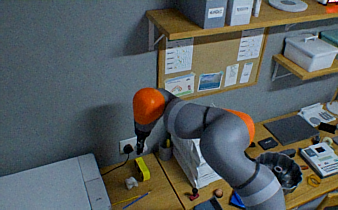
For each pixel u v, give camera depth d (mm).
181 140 1651
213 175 1687
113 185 1604
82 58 1324
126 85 1500
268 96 2057
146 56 1462
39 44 1212
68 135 1507
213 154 931
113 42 1348
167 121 1108
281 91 2091
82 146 1583
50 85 1325
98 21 1267
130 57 1426
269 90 2026
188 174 1665
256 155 1860
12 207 1260
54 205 1281
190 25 1231
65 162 1475
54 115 1413
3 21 1112
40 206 1273
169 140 1731
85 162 1490
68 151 1560
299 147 1946
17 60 1207
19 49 1189
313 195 1646
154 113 1215
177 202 1548
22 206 1267
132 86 1519
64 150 1545
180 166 1744
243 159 949
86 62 1342
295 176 1691
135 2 1294
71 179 1396
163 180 1654
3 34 1135
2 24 1116
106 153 1683
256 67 1831
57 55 1268
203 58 1610
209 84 1732
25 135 1402
